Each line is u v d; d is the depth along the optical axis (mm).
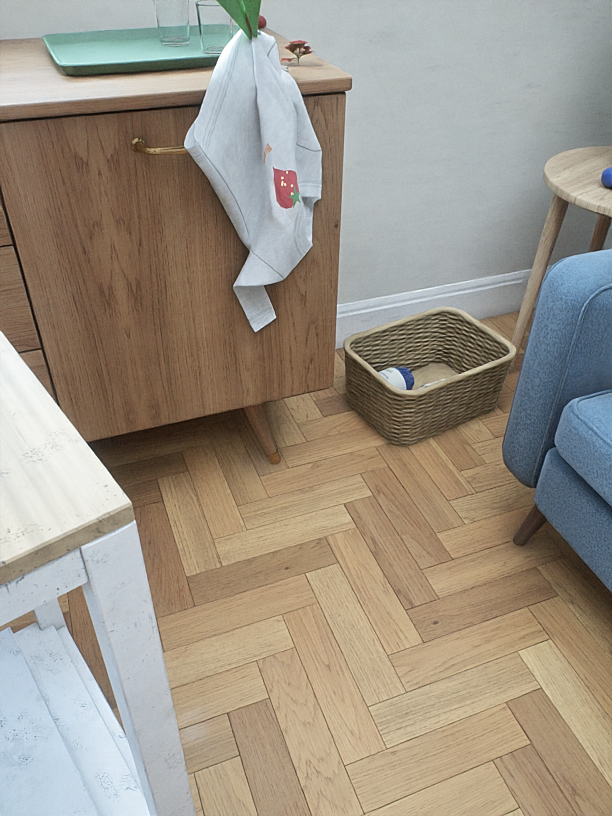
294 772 1018
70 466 428
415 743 1054
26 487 413
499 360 1573
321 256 1207
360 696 1112
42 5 1224
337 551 1345
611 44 1682
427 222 1789
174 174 1031
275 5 1360
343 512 1426
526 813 979
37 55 1119
